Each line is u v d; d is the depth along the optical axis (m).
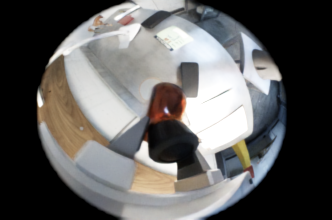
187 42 0.161
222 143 0.336
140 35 0.169
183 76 0.214
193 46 0.165
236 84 0.183
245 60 0.147
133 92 0.317
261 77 0.123
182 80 0.221
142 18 0.101
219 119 0.278
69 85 0.107
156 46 0.194
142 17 0.096
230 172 0.979
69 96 0.098
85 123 0.120
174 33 0.147
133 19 0.102
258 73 0.127
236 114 0.234
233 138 0.300
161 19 0.099
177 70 0.230
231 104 0.229
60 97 0.068
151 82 0.274
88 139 0.107
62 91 0.075
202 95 0.251
